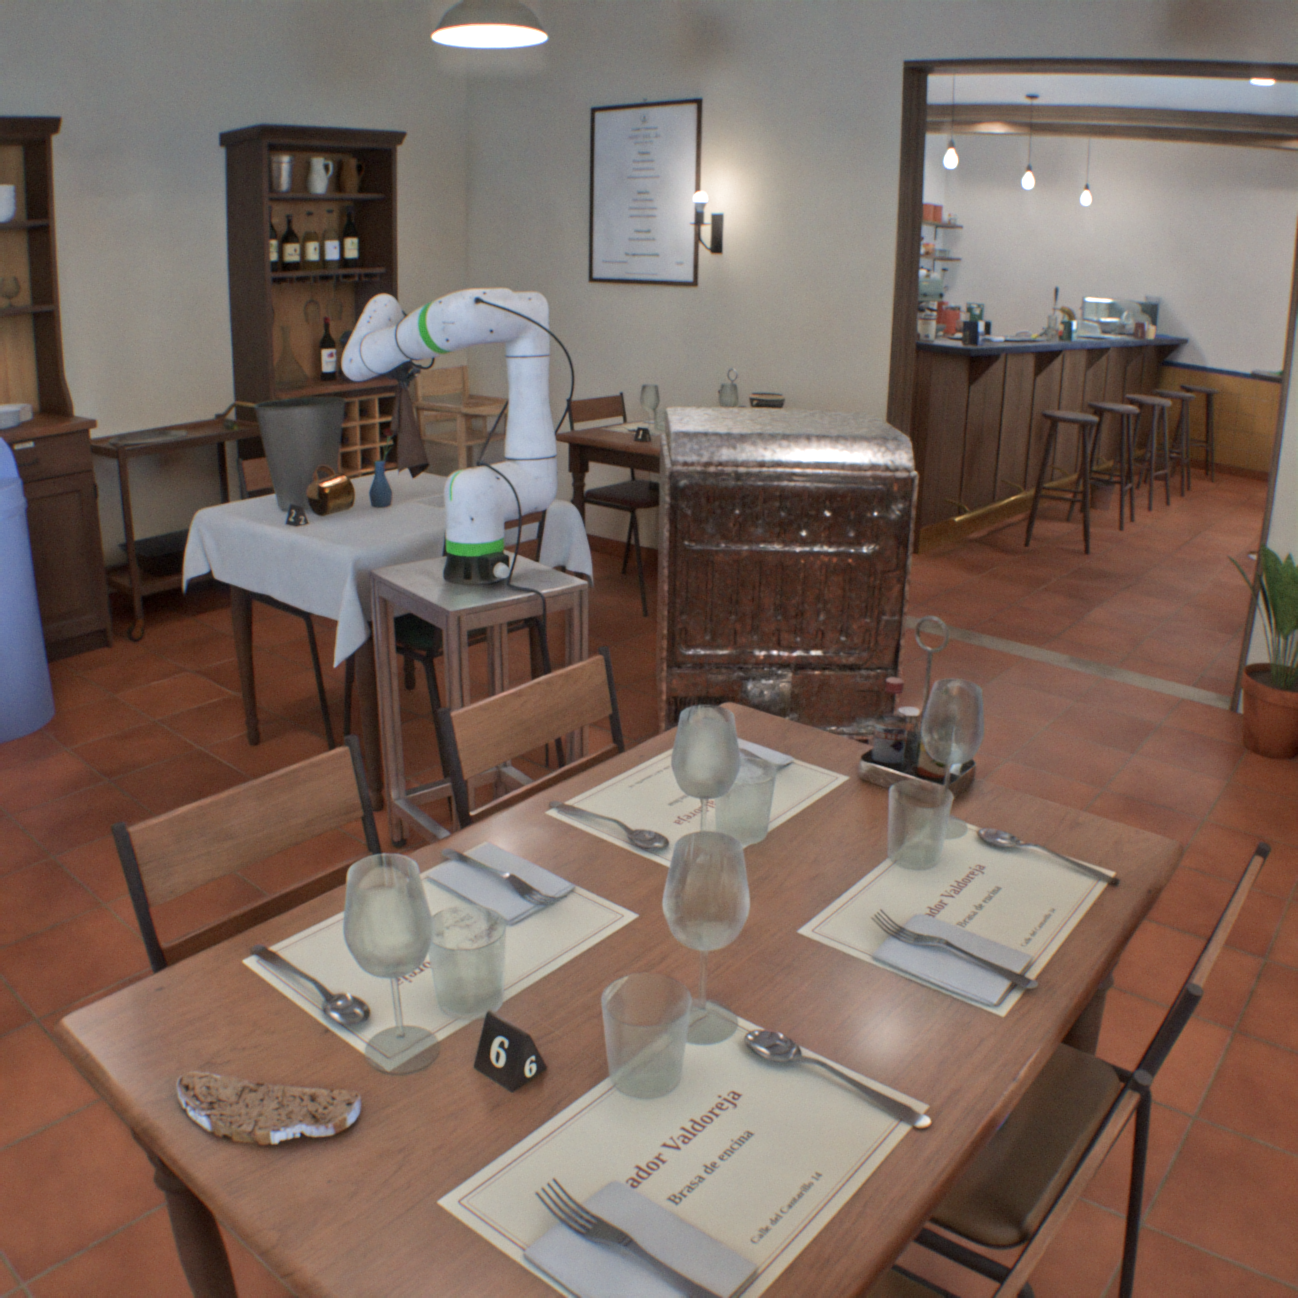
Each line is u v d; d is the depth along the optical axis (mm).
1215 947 1057
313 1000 1115
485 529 2554
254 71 4570
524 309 2517
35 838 2840
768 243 4687
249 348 4780
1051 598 5241
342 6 4813
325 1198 863
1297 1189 1765
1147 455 7963
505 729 1658
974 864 1416
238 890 2674
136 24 4071
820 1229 854
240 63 4503
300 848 2885
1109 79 6363
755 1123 974
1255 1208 1733
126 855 1219
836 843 1467
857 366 4585
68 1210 1667
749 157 4625
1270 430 8658
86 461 3990
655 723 3735
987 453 6381
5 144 3733
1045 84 6836
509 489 2581
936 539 6052
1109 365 7875
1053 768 3464
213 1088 961
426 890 1329
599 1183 899
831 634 3438
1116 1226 1725
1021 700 4002
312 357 5227
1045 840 1478
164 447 4245
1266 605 3536
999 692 4072
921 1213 875
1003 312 9905
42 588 3963
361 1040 1061
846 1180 906
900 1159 930
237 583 3132
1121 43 3534
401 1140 936
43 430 3797
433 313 2438
